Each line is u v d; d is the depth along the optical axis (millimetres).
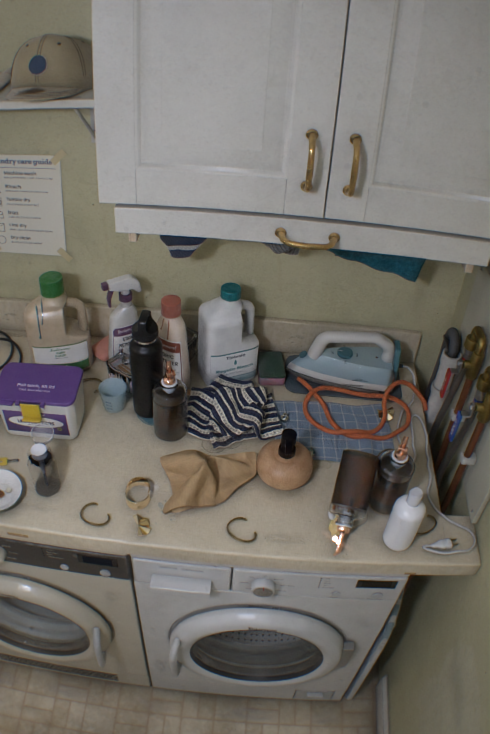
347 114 982
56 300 1465
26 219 1509
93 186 1446
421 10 855
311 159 996
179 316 1458
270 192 1087
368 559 1225
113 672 1783
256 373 1634
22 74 1091
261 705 1821
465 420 1308
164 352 1504
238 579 1327
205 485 1310
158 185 1093
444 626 1376
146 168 1074
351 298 1598
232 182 1080
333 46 909
